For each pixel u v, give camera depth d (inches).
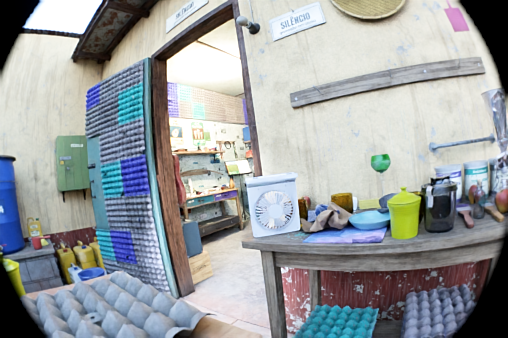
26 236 64.49
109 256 74.71
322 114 39.74
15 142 64.51
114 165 71.03
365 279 35.80
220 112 180.01
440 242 14.63
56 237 77.91
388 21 30.22
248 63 48.22
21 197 65.58
